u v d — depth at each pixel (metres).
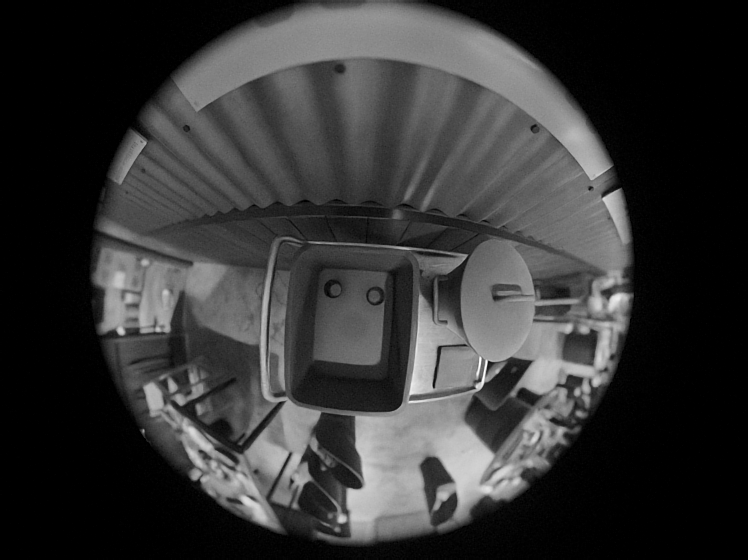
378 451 0.869
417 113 0.102
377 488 0.691
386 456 0.847
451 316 0.277
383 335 0.391
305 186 0.240
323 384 0.322
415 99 0.086
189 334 1.083
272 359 1.084
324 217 0.348
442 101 0.087
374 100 0.101
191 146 0.100
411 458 0.825
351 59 0.054
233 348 1.087
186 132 0.075
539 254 0.361
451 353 0.363
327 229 0.411
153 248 0.617
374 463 0.822
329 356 0.379
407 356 0.269
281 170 0.203
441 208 0.284
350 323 0.398
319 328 0.395
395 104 0.100
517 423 0.435
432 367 0.371
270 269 0.313
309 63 0.057
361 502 0.593
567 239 0.212
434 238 0.408
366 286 0.419
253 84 0.062
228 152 0.140
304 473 0.486
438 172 0.182
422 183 0.222
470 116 0.087
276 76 0.059
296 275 0.301
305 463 0.524
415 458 0.822
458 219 0.290
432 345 0.386
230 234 0.442
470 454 0.759
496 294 0.211
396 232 0.401
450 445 0.838
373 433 0.930
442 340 0.388
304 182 0.228
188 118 0.056
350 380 0.355
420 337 0.392
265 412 0.950
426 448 0.853
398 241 0.470
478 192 0.197
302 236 0.469
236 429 0.849
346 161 0.182
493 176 0.153
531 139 0.073
